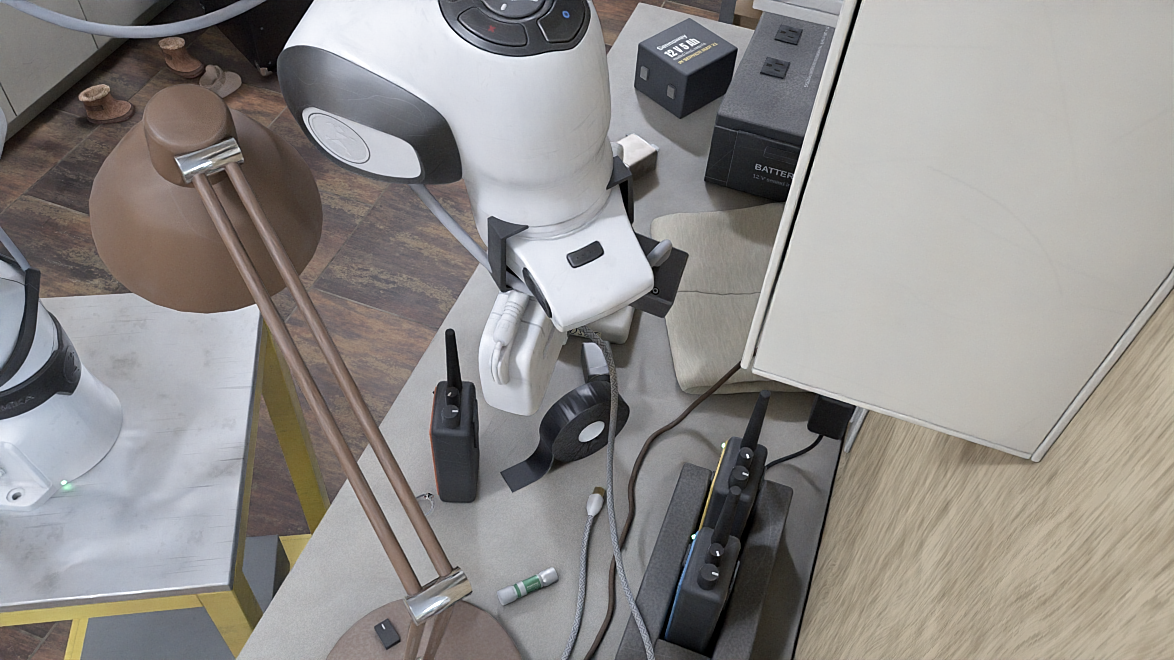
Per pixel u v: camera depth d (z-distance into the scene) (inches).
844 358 12.15
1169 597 7.88
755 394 39.22
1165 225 9.29
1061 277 10.13
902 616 17.34
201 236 21.53
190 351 43.27
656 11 56.47
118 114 101.45
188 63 106.58
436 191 97.59
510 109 18.32
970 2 8.41
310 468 56.04
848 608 23.48
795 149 43.55
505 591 32.83
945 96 9.12
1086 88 8.60
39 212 93.16
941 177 9.77
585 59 18.25
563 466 36.66
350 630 31.55
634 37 54.71
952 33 8.66
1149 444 9.18
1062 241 9.81
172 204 21.26
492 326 23.69
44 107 102.67
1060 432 11.77
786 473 36.92
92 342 43.34
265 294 19.96
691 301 41.14
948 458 17.62
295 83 19.73
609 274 21.89
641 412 38.40
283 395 50.47
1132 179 9.07
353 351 84.26
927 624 15.38
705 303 41.23
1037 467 12.32
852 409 32.92
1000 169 9.47
